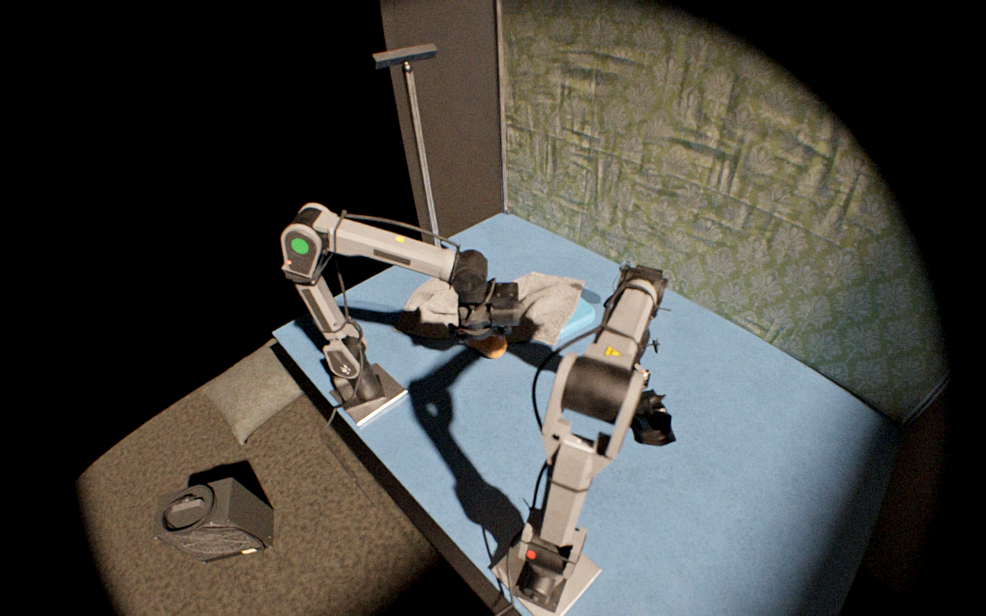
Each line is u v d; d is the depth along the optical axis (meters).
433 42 1.373
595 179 1.108
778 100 0.659
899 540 1.123
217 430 1.757
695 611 0.634
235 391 1.692
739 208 0.868
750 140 0.756
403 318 1.093
